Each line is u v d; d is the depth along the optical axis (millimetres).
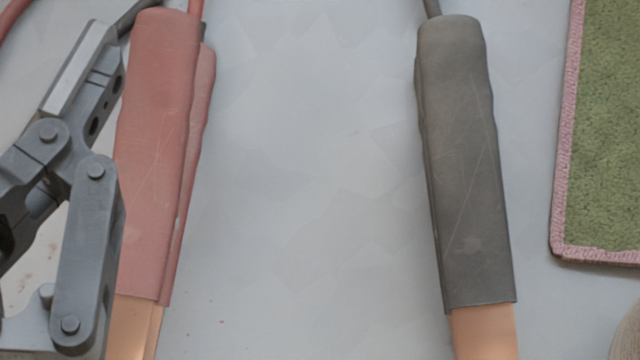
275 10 601
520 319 562
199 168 582
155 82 541
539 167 579
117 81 457
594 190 572
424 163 570
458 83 538
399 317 563
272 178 580
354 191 578
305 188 579
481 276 536
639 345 473
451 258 538
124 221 441
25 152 427
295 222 575
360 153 583
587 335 560
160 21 541
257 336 562
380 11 600
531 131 584
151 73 542
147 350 557
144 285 539
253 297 567
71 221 415
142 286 539
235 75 593
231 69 594
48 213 442
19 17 602
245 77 593
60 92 439
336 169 581
